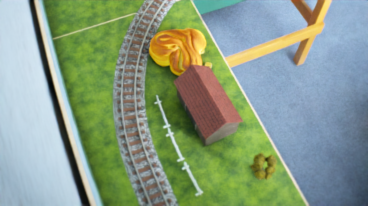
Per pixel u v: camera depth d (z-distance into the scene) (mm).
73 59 1098
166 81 1076
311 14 1891
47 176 510
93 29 1167
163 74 1089
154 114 1013
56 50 1112
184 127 996
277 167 942
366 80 2109
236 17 2331
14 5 743
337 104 2009
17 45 641
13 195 322
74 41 1136
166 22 1200
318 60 2176
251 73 2101
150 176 906
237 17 2331
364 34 2310
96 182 890
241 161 948
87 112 1002
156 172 914
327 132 1908
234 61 1734
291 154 1830
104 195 872
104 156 932
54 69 888
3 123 384
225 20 2312
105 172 907
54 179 552
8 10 652
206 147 966
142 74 1080
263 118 1943
